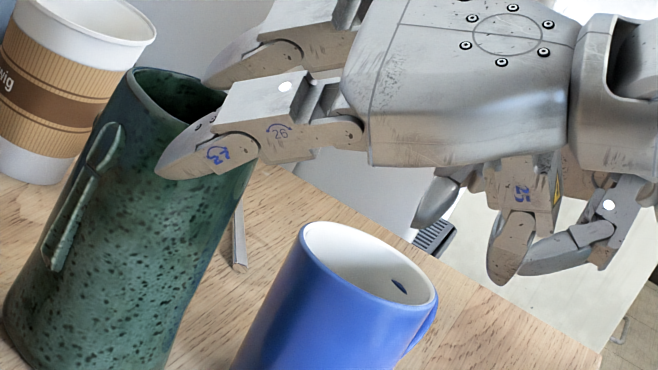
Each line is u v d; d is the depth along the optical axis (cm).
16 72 84.4
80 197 67.2
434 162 53.3
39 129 85.4
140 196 65.8
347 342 72.8
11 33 84.6
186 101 71.5
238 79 61.3
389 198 115.8
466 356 95.2
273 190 105.5
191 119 72.0
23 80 84.3
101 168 66.4
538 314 236.5
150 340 70.2
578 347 106.0
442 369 91.7
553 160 57.0
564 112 52.1
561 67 52.1
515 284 236.5
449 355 94.1
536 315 236.6
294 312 73.5
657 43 51.6
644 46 52.0
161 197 65.9
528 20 53.8
